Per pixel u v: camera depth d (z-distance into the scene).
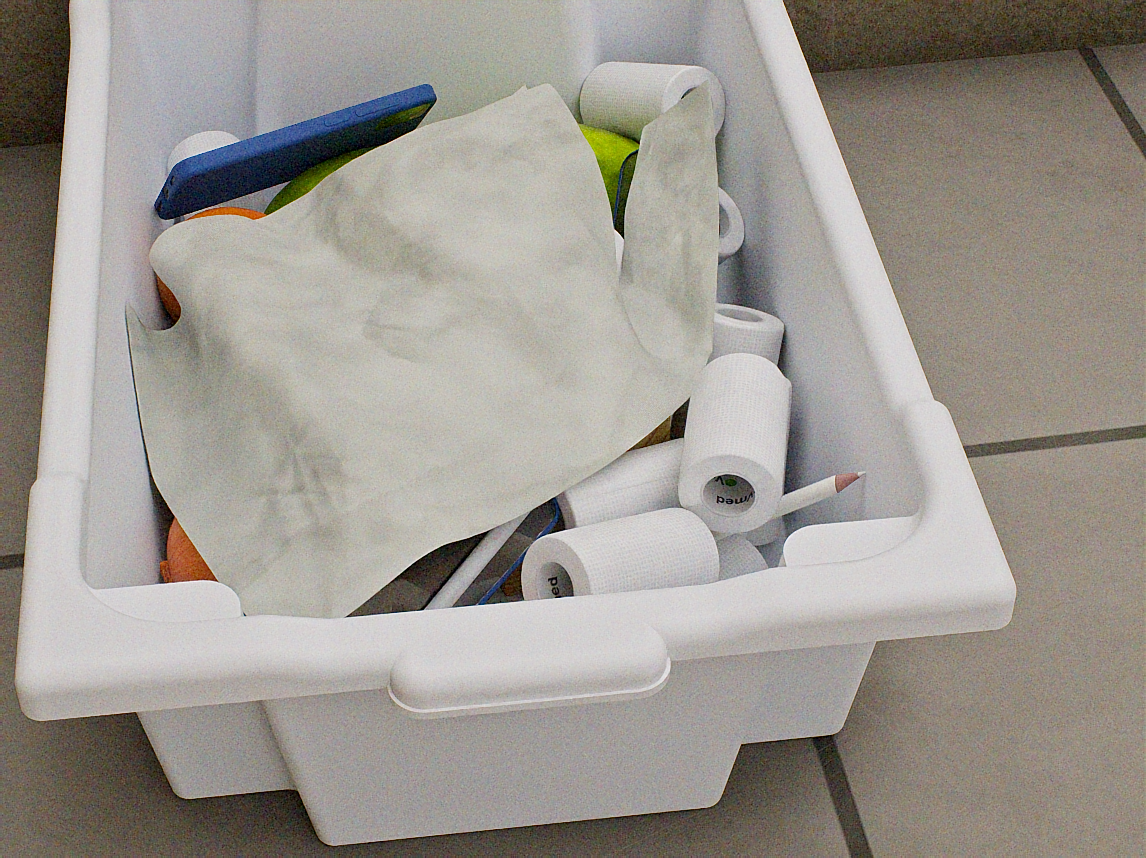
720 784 0.921
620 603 0.808
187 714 0.892
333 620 0.802
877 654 1.001
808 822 0.930
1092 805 0.937
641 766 0.902
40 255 1.222
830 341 0.987
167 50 1.212
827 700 0.943
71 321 0.937
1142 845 0.921
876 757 0.956
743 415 0.942
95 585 0.854
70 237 0.982
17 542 1.054
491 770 0.890
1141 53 1.378
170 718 0.892
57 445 0.879
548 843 0.921
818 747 0.960
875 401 0.923
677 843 0.921
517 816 0.919
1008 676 0.991
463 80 1.201
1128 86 1.350
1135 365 1.153
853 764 0.953
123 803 0.937
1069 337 1.170
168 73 1.221
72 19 1.111
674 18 1.240
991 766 0.952
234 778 0.929
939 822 0.930
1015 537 1.057
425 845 0.921
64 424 0.888
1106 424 1.118
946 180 1.276
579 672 0.786
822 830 0.927
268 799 0.938
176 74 1.222
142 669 0.778
